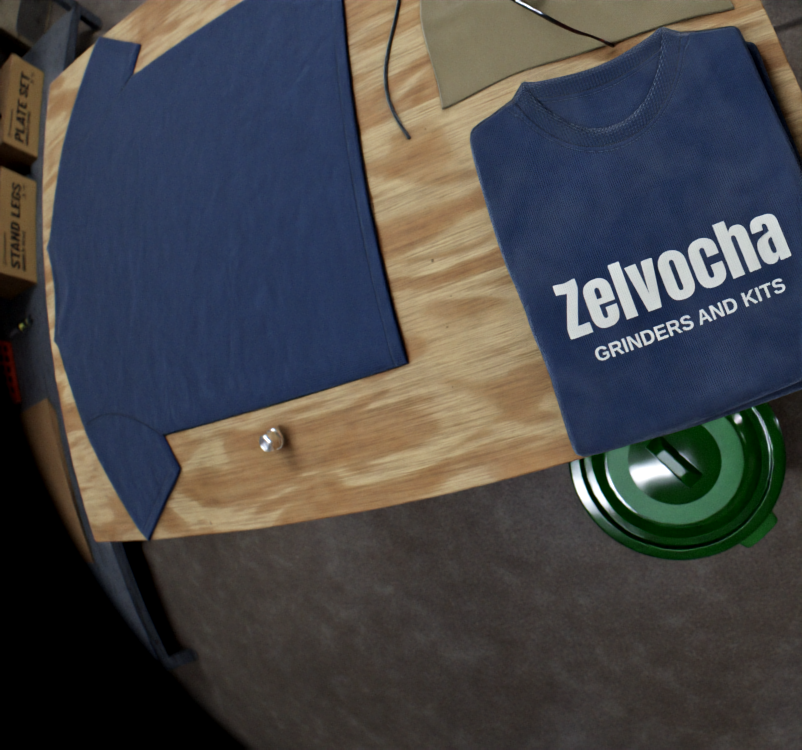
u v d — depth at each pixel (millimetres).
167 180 669
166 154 678
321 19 717
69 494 1052
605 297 594
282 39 713
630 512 951
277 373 605
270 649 1170
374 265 636
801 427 1362
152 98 702
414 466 586
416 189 662
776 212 609
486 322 626
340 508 571
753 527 937
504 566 1280
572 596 1262
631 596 1263
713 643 1229
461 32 707
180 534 547
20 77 1307
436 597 1252
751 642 1229
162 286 631
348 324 621
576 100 652
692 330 590
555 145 636
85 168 679
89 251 644
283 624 1199
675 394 569
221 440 586
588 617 1248
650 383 574
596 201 618
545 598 1260
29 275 1217
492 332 623
